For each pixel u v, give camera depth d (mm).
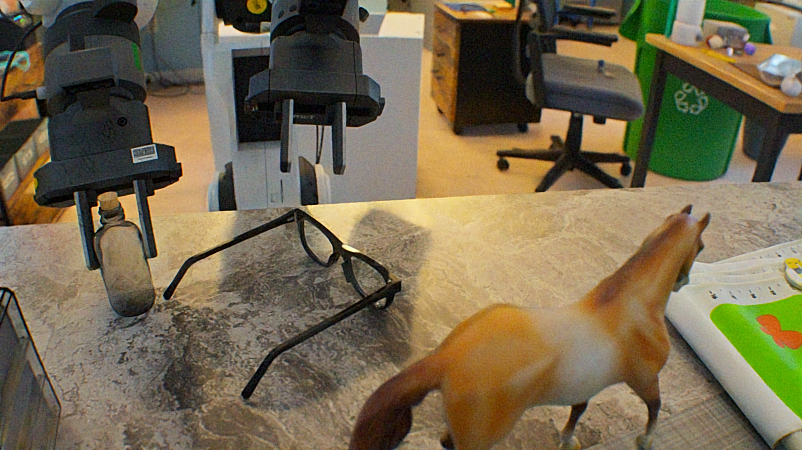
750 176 2632
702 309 448
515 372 249
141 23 519
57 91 425
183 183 2385
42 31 3107
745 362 382
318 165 985
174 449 344
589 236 578
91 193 443
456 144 2789
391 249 549
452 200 634
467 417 252
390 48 1908
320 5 487
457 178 2476
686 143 2451
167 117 3056
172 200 2258
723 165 2552
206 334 440
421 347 436
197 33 3466
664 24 2282
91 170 428
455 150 2728
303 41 529
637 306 281
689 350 433
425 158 2641
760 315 450
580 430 367
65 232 558
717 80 1452
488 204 629
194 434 356
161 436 352
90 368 399
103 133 439
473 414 251
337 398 390
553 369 259
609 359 274
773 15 3129
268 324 453
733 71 1383
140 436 350
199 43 3501
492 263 534
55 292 473
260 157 905
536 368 251
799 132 1278
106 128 441
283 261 528
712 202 652
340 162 509
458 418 253
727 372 381
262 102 528
